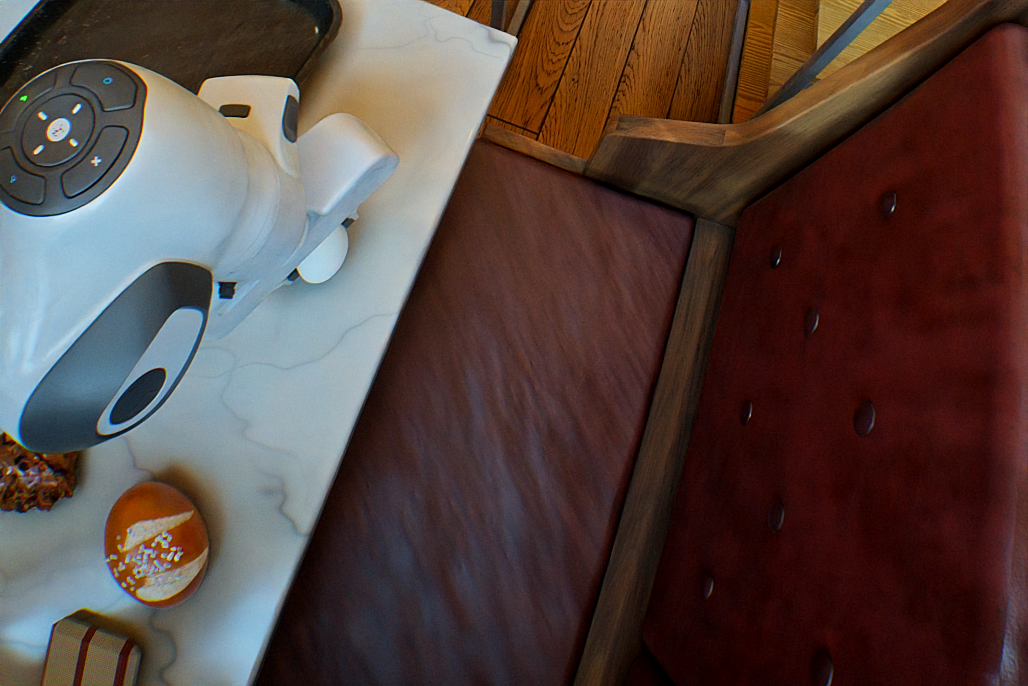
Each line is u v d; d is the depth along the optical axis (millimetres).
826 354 434
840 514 324
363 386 428
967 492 245
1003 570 205
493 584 550
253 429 386
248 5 573
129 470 340
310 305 450
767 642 315
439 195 531
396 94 571
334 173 388
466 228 775
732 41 1623
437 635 505
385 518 562
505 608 538
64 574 284
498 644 513
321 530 536
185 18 546
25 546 283
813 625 288
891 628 237
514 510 602
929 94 447
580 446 661
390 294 474
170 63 519
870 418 344
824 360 433
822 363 433
